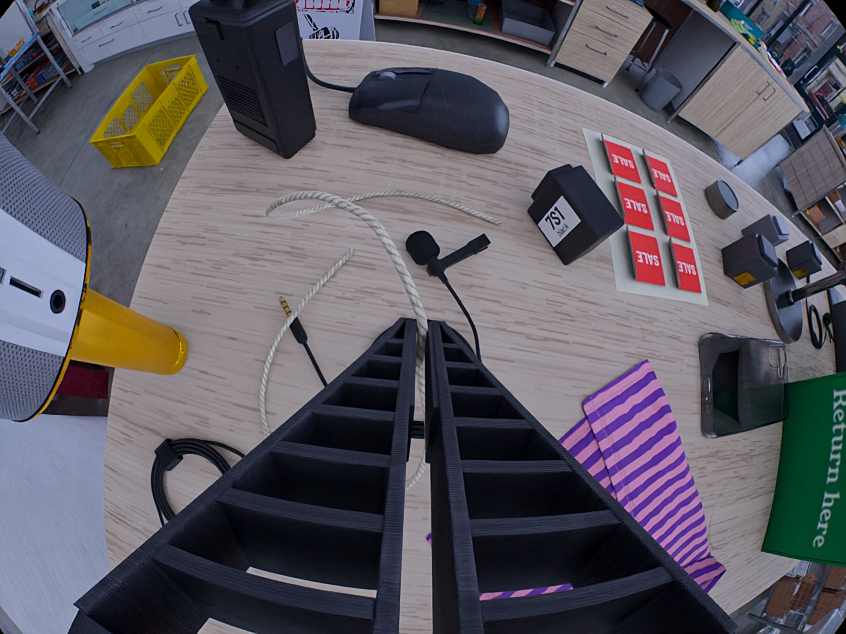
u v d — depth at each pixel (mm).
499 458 55
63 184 1134
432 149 206
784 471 172
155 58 1417
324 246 183
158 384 155
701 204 232
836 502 92
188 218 179
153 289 166
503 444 54
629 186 219
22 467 328
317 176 193
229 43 106
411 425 59
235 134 197
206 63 1404
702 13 790
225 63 123
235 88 142
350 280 180
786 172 1778
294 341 170
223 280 173
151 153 1130
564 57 1511
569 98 239
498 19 1533
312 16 1026
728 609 144
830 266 283
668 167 236
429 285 184
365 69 222
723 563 157
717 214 231
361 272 182
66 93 1320
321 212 188
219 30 98
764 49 751
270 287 175
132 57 1425
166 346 138
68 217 56
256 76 124
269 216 133
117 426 145
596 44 1341
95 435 702
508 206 201
